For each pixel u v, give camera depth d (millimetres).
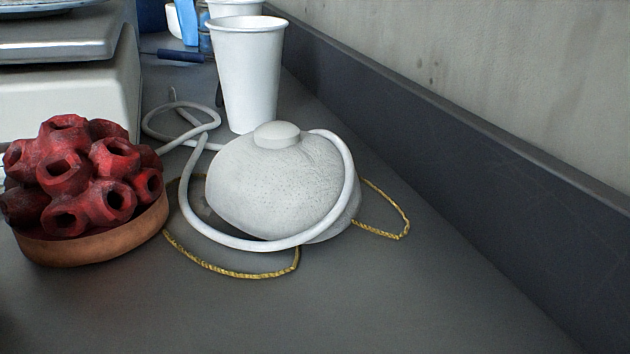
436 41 350
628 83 209
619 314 206
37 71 368
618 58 212
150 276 274
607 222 206
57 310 249
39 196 278
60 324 240
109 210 266
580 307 226
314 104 569
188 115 508
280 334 235
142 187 289
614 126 218
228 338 232
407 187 379
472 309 253
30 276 273
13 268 280
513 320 247
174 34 925
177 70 708
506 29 278
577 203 220
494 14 286
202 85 637
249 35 417
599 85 223
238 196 307
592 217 213
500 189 271
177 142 433
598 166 229
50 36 344
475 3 302
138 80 541
